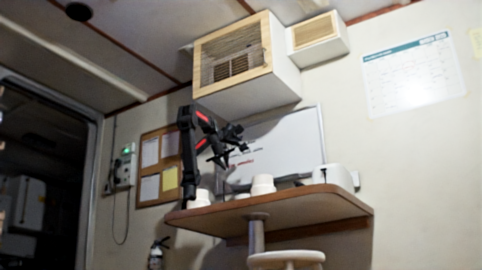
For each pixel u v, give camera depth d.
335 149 2.444
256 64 2.439
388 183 2.210
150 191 3.130
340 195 1.804
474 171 1.984
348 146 2.406
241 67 2.497
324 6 2.539
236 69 2.514
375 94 2.412
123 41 2.795
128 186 3.274
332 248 2.264
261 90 2.558
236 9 2.550
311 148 2.518
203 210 2.028
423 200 2.081
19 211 4.744
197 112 2.076
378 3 2.512
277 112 2.751
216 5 2.510
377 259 2.113
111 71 3.122
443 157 2.091
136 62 3.030
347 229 2.215
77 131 4.061
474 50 2.163
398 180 2.185
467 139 2.050
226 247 2.589
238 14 2.593
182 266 2.770
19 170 5.046
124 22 2.615
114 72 3.137
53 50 2.785
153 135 3.306
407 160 2.192
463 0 2.282
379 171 2.259
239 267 2.537
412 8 2.449
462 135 2.070
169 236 2.850
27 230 4.900
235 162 2.790
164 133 3.244
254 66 2.643
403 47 2.404
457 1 2.301
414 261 2.009
